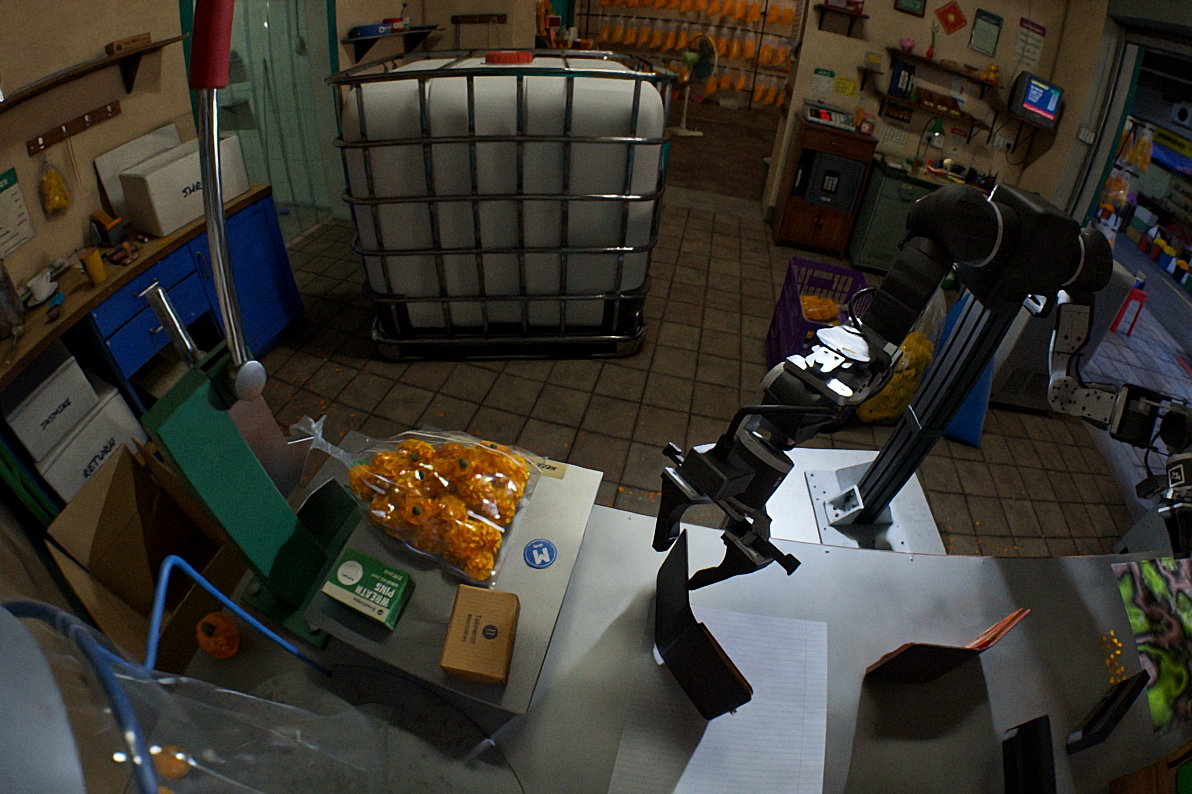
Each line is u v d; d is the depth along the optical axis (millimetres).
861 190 2818
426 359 1937
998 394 1894
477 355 1971
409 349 1987
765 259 3008
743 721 356
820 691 378
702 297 2548
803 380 381
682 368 2053
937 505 1489
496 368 1947
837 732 338
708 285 2659
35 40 589
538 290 1842
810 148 2753
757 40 6429
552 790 292
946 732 314
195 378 272
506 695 310
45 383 757
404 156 1443
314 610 335
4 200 674
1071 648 355
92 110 993
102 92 1012
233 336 283
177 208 1227
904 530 909
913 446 756
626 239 1766
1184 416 353
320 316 2112
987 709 324
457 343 1896
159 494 627
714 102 7004
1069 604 411
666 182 4083
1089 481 1529
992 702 329
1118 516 1335
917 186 2574
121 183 1122
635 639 430
